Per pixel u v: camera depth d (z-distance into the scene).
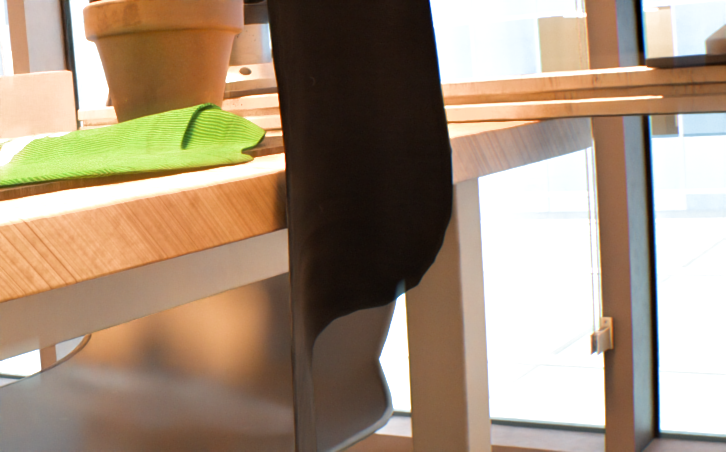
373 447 2.467
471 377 0.966
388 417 1.104
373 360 1.167
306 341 0.606
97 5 0.855
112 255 0.473
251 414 1.238
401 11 0.536
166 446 1.187
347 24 0.560
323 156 0.574
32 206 0.479
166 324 1.381
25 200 0.513
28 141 0.697
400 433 2.438
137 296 0.657
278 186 0.564
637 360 2.120
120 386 1.369
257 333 1.303
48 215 0.447
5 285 0.429
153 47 0.844
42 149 0.687
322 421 1.157
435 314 0.969
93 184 0.568
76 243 0.457
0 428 1.270
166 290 0.677
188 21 0.833
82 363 1.418
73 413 1.317
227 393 1.292
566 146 0.866
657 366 2.198
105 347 1.414
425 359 0.979
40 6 2.970
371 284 0.593
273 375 1.269
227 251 0.722
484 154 0.748
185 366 1.350
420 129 0.544
